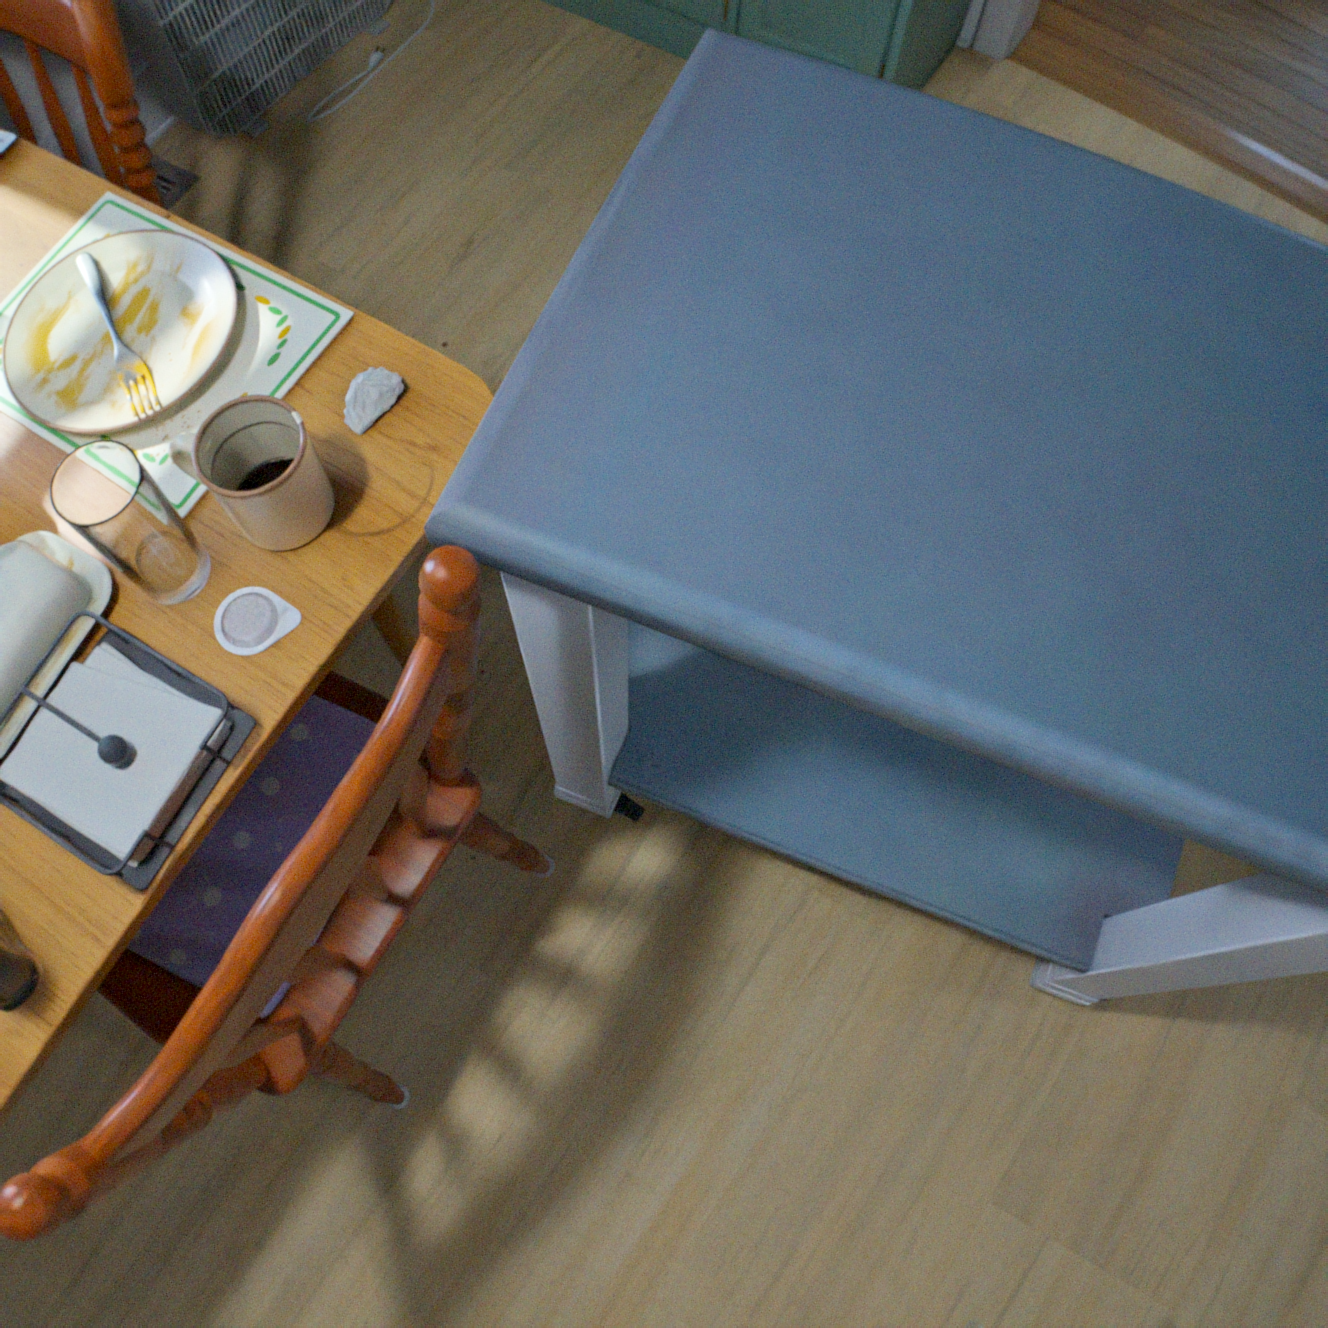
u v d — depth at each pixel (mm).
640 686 1298
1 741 769
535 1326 1313
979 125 755
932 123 754
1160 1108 1388
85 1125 1387
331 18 1900
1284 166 1895
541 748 1549
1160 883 1220
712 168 739
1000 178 738
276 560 820
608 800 1382
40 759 738
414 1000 1442
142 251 894
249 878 1016
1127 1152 1371
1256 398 682
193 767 750
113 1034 1425
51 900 741
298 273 1809
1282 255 721
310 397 865
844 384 683
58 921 736
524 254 1815
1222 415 678
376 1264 1337
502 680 1580
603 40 1982
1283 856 598
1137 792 608
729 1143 1384
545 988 1447
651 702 1292
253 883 1015
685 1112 1397
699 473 663
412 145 1899
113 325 859
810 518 653
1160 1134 1377
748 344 692
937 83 1948
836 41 1731
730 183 735
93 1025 1429
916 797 1255
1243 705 616
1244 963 914
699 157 742
